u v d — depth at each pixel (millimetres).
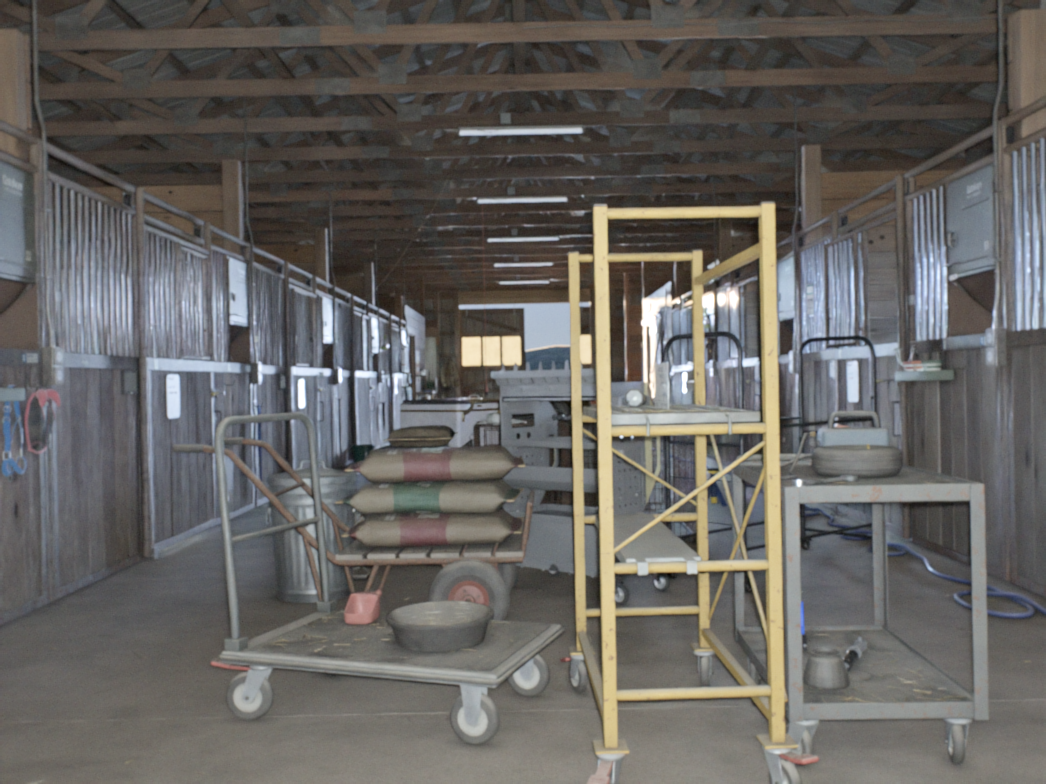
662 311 16833
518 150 10922
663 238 18252
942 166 12163
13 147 4726
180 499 6503
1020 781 2493
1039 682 3284
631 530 2888
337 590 4770
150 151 10905
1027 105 4604
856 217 8498
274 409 9222
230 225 8385
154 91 8469
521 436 5095
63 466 5005
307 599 4718
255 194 13347
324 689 3367
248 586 5140
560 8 12165
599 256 2380
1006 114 9722
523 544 4009
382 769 2656
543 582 5088
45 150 4825
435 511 4096
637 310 23137
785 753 2371
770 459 2394
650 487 4838
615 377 26970
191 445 4028
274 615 4475
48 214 4934
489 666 2803
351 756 2753
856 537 6182
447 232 17016
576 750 2764
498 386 27236
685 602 4566
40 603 4731
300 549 4704
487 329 27229
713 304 12174
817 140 10933
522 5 6944
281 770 2663
